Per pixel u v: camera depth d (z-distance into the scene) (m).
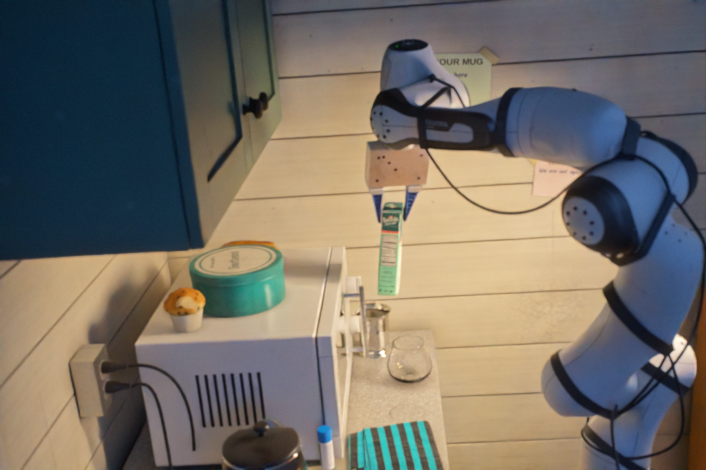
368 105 1.916
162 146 1.045
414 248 2.029
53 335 1.375
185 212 1.084
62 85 1.023
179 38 1.023
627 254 1.119
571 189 1.120
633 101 1.897
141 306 1.835
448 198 1.985
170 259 2.055
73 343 1.456
